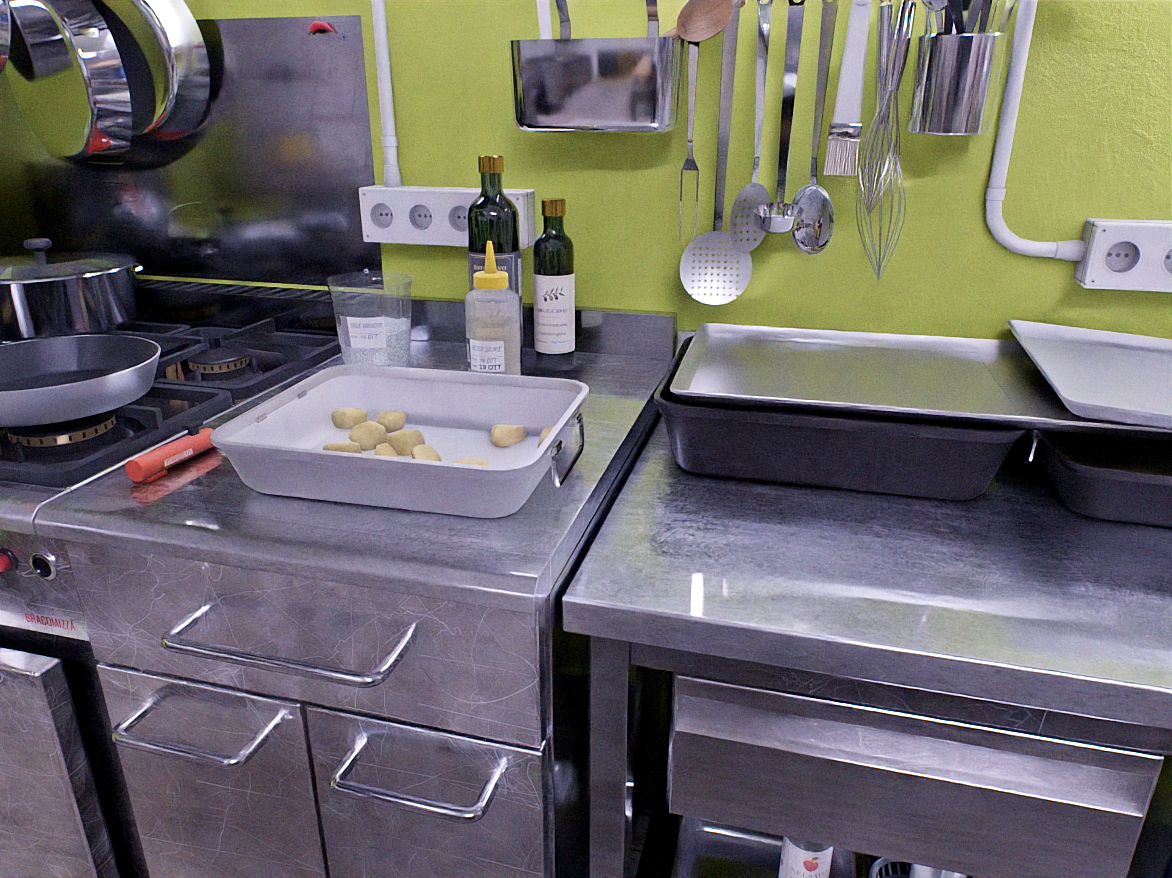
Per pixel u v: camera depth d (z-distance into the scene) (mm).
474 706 760
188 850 951
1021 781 724
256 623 796
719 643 717
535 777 771
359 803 847
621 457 963
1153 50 1012
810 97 1128
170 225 1462
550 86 1107
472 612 723
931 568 792
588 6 1161
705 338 1190
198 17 1317
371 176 1332
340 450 879
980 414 856
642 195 1233
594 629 747
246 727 852
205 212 1434
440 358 1281
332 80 1293
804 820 788
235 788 890
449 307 1341
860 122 1123
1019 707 690
